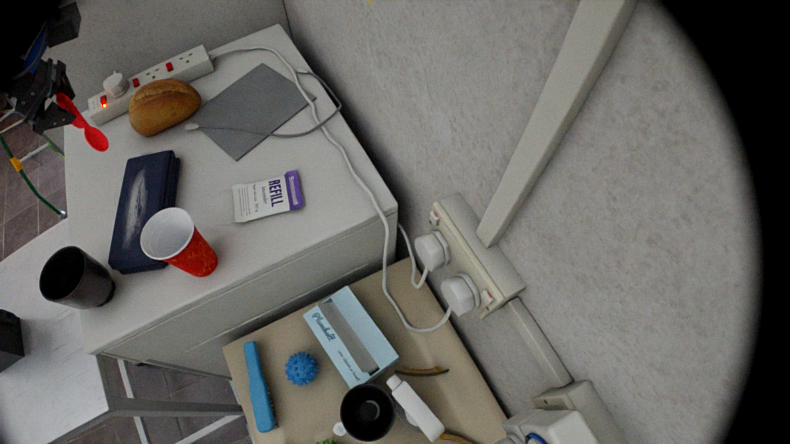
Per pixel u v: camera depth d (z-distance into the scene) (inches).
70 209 24.88
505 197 12.67
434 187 19.86
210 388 57.27
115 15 25.64
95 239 23.61
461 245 16.21
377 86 20.78
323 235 22.33
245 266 21.91
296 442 24.70
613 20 5.95
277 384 26.33
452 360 26.07
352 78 24.30
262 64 28.75
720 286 6.75
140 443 54.46
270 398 25.98
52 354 24.26
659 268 8.33
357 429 23.48
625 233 8.97
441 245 17.57
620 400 12.05
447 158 16.84
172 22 28.66
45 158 81.53
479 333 23.76
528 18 8.57
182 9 28.13
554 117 8.76
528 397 20.44
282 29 30.80
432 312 27.54
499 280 15.42
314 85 27.48
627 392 11.49
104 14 25.05
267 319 29.42
